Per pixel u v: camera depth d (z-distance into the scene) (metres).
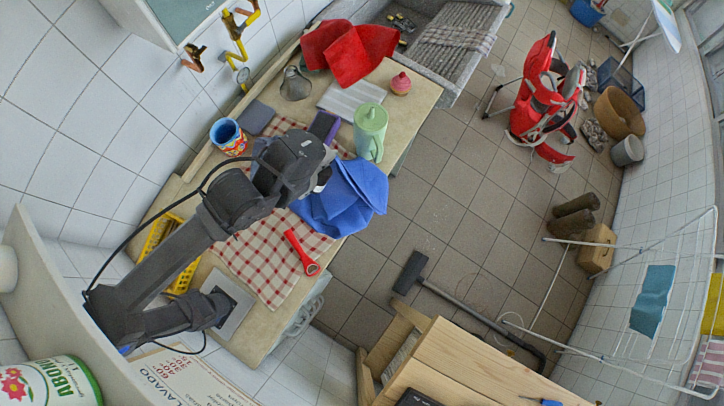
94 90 0.420
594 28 2.027
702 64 0.912
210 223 0.312
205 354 0.602
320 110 0.783
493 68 1.884
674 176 1.118
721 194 0.675
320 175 0.442
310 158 0.344
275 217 0.767
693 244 0.818
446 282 1.581
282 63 0.850
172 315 0.478
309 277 0.736
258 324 0.711
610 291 1.349
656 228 1.161
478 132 1.770
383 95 0.830
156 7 0.274
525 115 1.515
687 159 1.021
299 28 0.925
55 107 0.352
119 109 0.508
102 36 0.365
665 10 1.145
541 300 1.544
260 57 0.856
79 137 0.441
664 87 1.387
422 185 1.697
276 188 0.355
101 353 0.211
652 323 0.631
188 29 0.347
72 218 0.512
